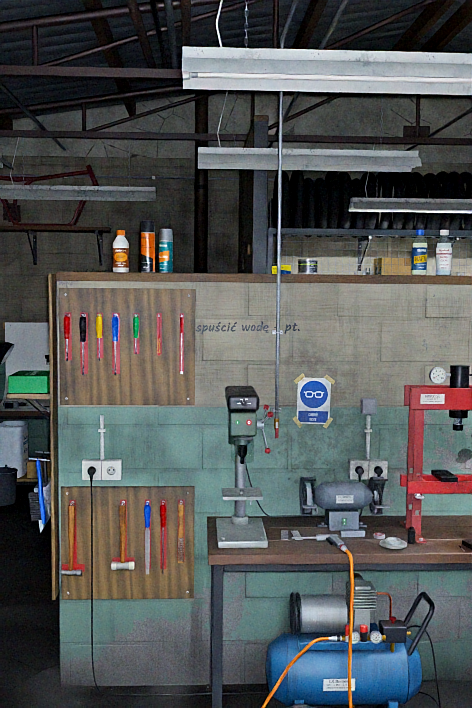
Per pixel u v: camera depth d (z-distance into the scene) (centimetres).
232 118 769.4
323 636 350.2
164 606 382.6
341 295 373.9
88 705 366.8
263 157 467.1
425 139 675.8
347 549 328.3
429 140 676.0
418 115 674.8
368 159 469.9
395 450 381.3
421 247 375.6
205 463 377.5
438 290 375.7
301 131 773.4
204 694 377.0
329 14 582.5
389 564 332.4
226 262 778.8
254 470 379.1
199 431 376.4
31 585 511.0
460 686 387.4
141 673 384.8
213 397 375.2
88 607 380.9
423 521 373.9
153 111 664.8
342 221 727.4
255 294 371.9
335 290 373.7
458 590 388.6
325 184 730.3
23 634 440.0
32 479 718.0
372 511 365.0
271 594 384.5
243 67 266.0
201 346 373.0
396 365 378.0
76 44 569.3
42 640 432.8
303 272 373.4
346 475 381.2
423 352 378.0
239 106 768.7
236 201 774.4
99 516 375.5
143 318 368.6
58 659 411.2
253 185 572.1
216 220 775.0
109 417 373.6
